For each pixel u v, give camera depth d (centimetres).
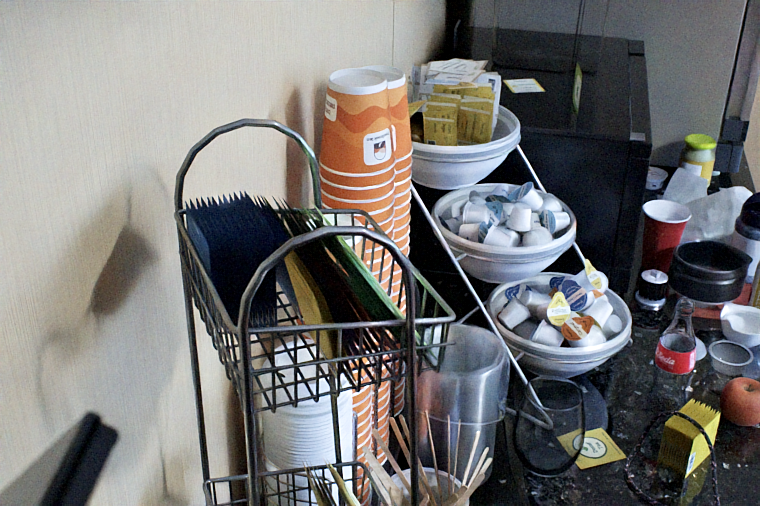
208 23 72.6
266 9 85.5
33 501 15.2
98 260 59.7
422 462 116.2
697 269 148.6
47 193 52.8
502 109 136.9
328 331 53.8
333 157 94.6
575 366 127.5
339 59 113.9
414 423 56.8
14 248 50.2
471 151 124.2
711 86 186.9
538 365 128.5
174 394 74.9
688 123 191.5
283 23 90.9
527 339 129.6
